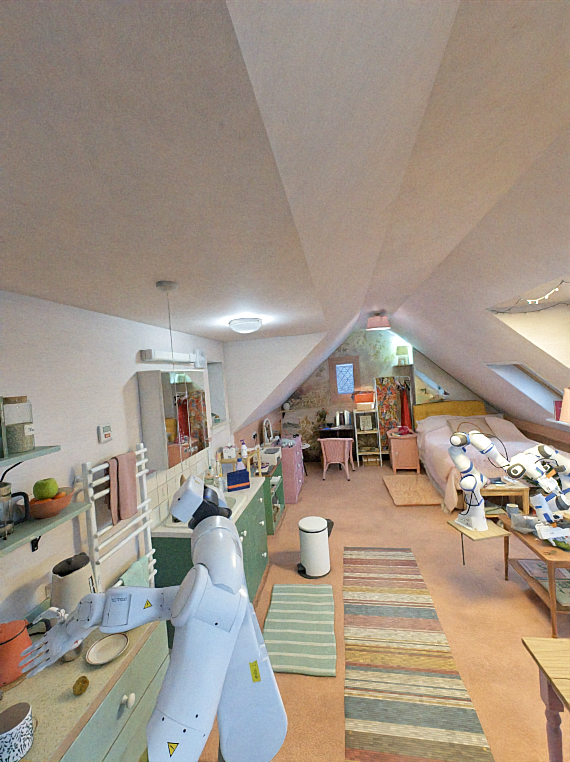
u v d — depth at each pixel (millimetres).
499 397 4736
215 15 365
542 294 2193
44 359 1395
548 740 1119
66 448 1471
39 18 355
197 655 495
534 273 1854
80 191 668
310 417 6472
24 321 1318
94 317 1700
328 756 1497
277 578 2841
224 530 677
